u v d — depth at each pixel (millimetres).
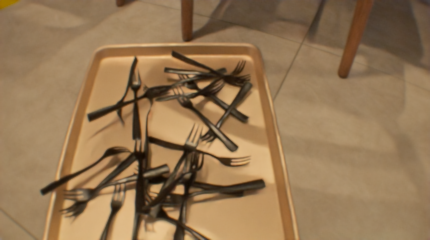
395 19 839
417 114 586
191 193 442
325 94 611
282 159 479
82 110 542
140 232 417
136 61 621
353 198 464
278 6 827
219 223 434
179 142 521
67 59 662
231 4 822
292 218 417
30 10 822
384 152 522
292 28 758
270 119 539
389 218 439
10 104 570
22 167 476
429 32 814
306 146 528
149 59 654
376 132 552
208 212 444
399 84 644
